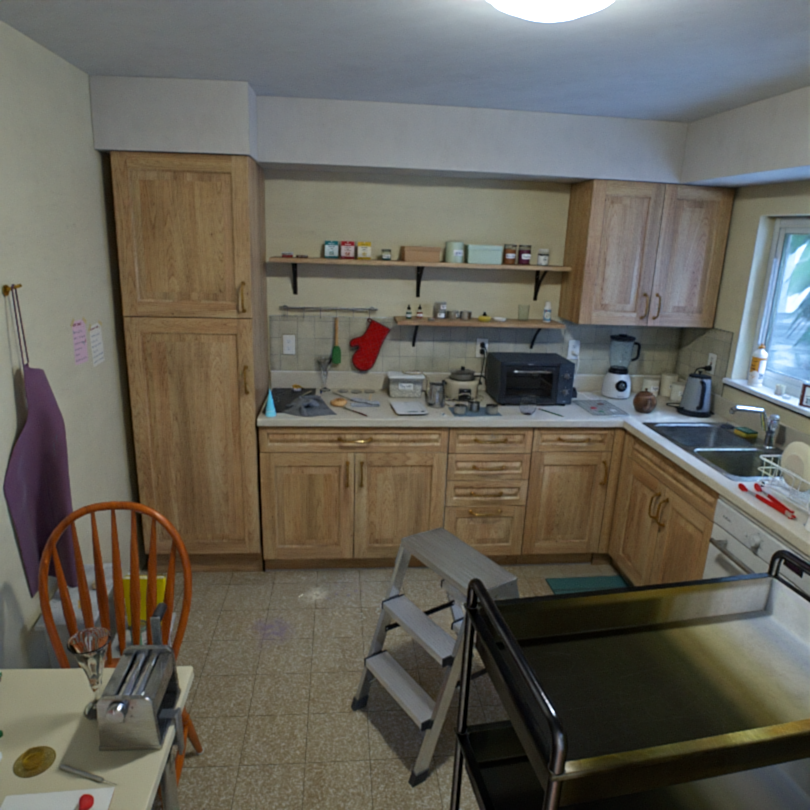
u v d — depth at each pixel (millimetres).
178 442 2952
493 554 3299
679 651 1379
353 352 3512
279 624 2823
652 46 1879
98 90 2476
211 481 3025
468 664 1397
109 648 1877
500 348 3592
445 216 3360
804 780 1418
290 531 3143
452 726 2260
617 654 1364
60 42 2024
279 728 2220
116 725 1197
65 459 2001
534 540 3300
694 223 3174
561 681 1275
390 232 3355
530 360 3308
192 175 2630
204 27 1857
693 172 2967
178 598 2989
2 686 1370
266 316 3370
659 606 1469
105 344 2709
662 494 2794
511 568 3384
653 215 3140
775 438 2729
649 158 3037
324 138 2864
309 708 2322
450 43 1947
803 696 1241
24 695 1347
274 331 3434
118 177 2596
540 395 3384
